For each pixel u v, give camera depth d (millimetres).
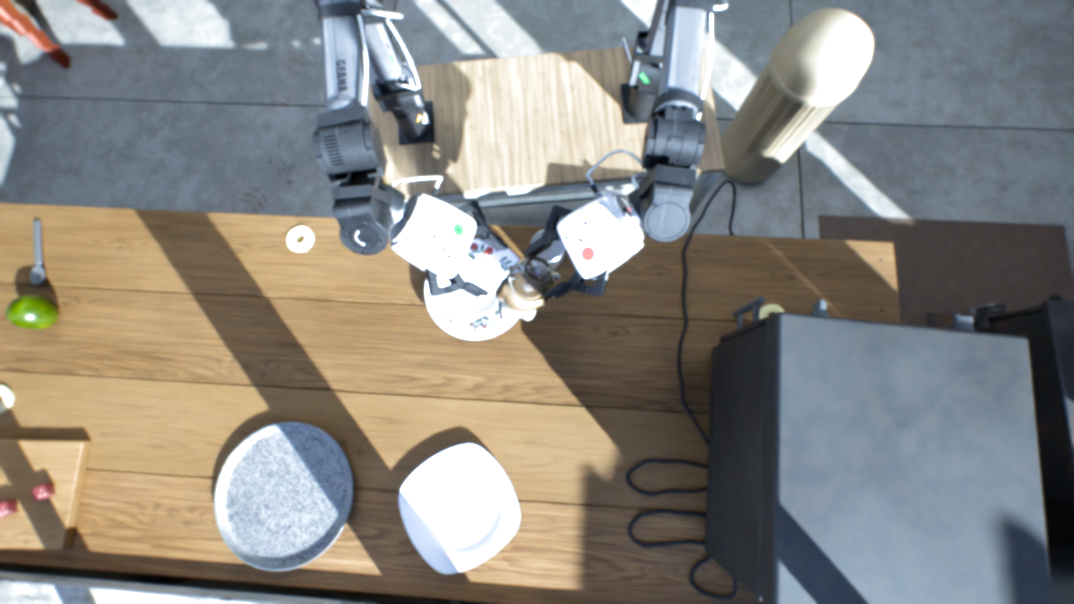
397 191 671
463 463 943
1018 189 1918
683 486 930
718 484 852
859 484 640
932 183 1937
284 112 2118
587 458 947
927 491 635
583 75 1108
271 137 2095
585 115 1087
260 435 969
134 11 2261
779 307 988
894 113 2006
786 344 681
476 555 902
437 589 909
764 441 689
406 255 698
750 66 2077
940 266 1863
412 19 2193
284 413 988
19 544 935
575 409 967
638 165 1057
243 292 1045
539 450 954
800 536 630
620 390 972
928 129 1986
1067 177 1921
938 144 1971
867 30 1317
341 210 581
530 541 920
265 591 1072
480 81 1115
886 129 1993
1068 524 1661
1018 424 648
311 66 2162
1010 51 2045
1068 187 1912
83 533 955
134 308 1047
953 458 642
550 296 766
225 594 903
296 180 2048
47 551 950
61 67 2212
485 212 1985
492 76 1117
